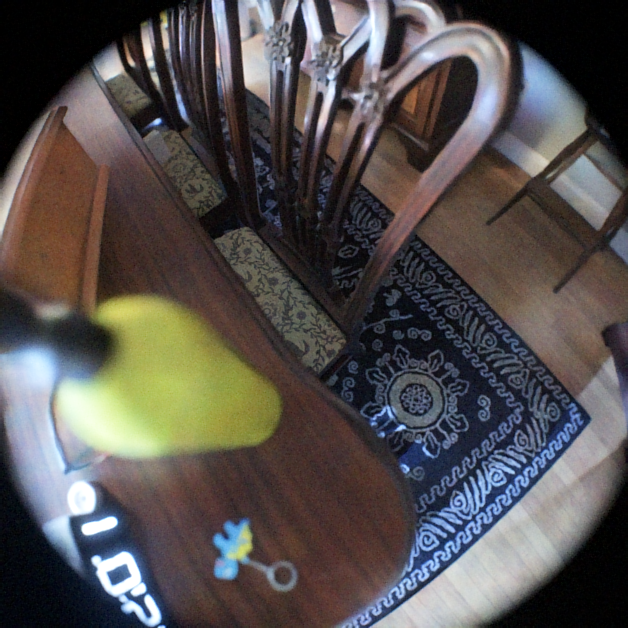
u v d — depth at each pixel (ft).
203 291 1.220
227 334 1.147
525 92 3.817
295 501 0.930
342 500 0.924
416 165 4.664
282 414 1.030
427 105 3.801
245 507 0.930
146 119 3.742
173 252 1.300
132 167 1.528
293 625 0.794
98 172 1.459
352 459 0.967
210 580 0.852
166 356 0.386
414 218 1.146
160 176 1.570
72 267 1.177
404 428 3.346
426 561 2.845
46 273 1.020
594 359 3.481
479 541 2.885
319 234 1.913
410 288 3.958
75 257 1.207
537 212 4.326
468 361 3.571
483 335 3.674
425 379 3.526
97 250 1.322
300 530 0.898
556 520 2.873
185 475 0.973
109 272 1.286
